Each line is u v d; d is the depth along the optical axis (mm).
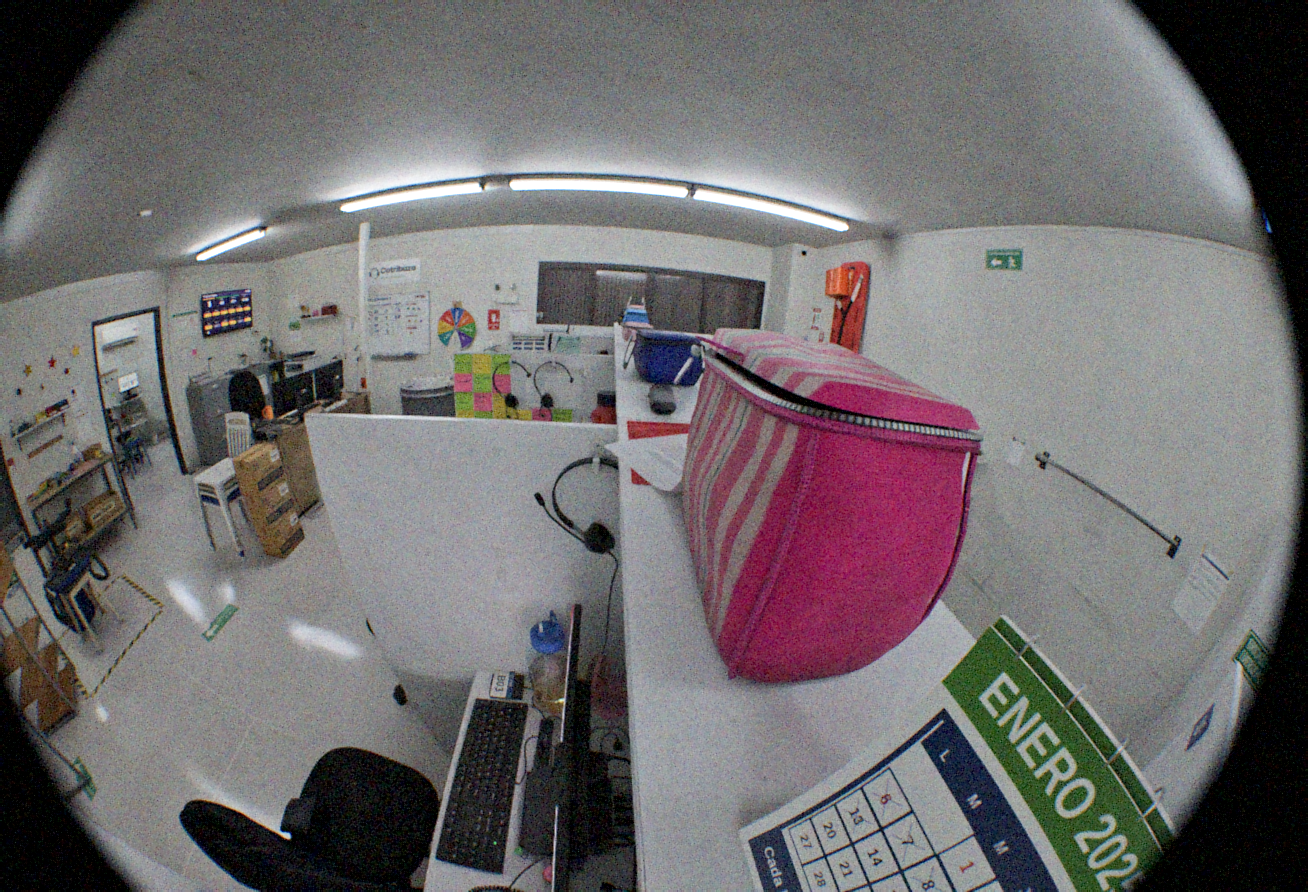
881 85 660
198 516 1993
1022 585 1204
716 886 77
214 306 2665
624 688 869
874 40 467
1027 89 306
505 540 705
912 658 185
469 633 805
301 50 383
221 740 661
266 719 903
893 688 166
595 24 625
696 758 140
